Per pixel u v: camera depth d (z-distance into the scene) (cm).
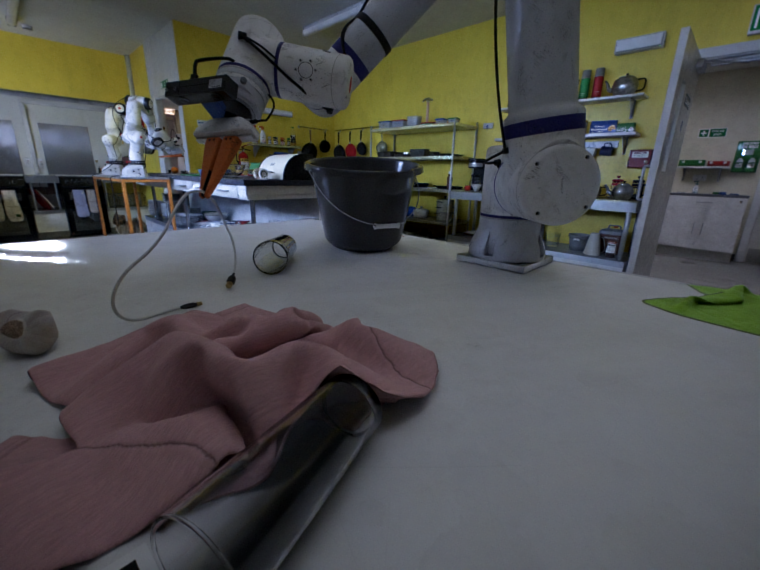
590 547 23.0
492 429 33.5
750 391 40.7
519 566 21.8
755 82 462.8
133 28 442.1
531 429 33.6
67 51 506.0
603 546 23.1
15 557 19.9
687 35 221.2
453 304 65.6
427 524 24.2
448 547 22.8
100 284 71.6
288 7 374.3
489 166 91.3
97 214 602.7
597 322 59.1
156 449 27.6
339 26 419.6
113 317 56.1
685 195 505.9
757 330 57.3
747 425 35.0
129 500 24.6
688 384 41.8
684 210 509.6
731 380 42.9
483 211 95.1
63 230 545.3
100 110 584.6
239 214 378.0
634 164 318.3
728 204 477.3
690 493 27.2
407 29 81.3
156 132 345.0
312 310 61.0
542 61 65.8
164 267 85.0
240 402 29.7
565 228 376.3
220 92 57.8
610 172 339.5
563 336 53.6
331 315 59.1
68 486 24.2
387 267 90.3
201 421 28.8
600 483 27.9
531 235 90.9
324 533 23.4
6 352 44.9
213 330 40.4
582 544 23.2
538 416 35.5
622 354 48.5
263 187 242.5
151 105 320.1
